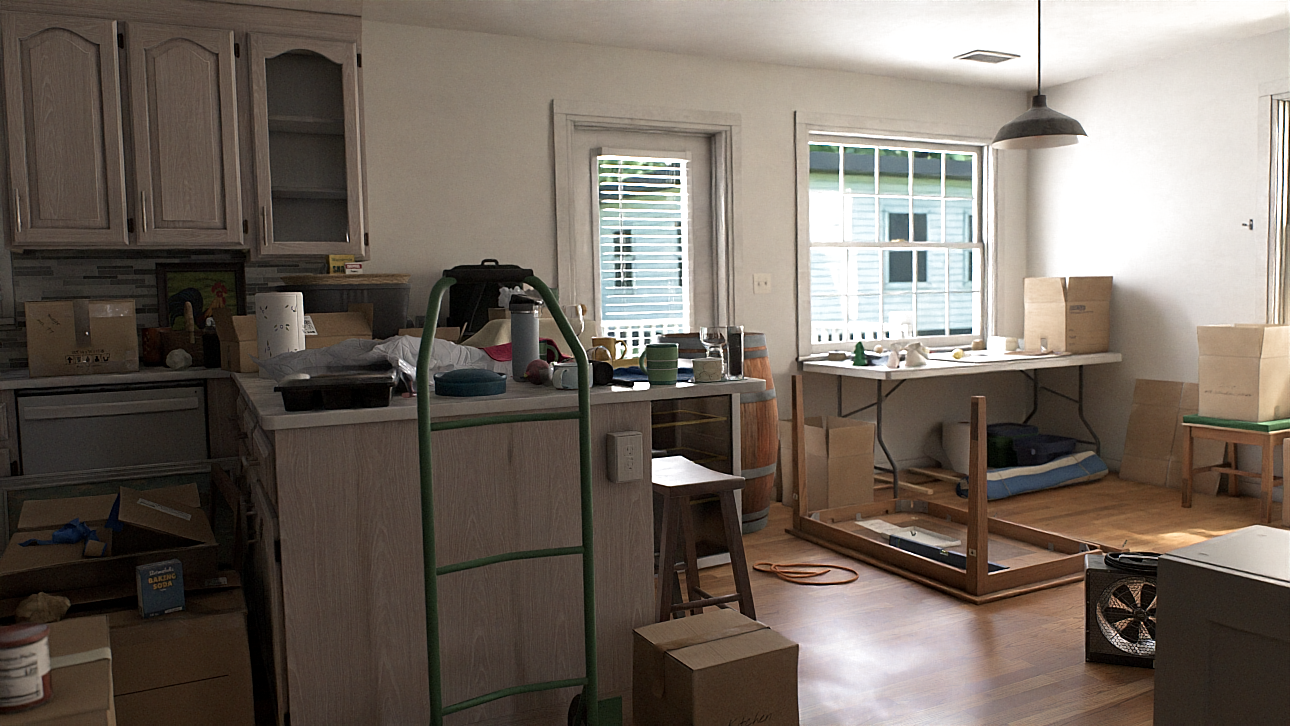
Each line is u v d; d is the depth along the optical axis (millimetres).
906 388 5785
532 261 4649
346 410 2101
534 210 4639
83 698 1494
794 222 5340
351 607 2132
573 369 2423
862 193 5664
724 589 3607
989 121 5974
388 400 2151
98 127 3497
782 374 5362
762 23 4422
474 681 2274
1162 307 5330
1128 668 2768
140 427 3355
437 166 4411
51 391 3242
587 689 2059
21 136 3382
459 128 4448
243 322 3313
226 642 2108
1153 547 4028
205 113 3652
